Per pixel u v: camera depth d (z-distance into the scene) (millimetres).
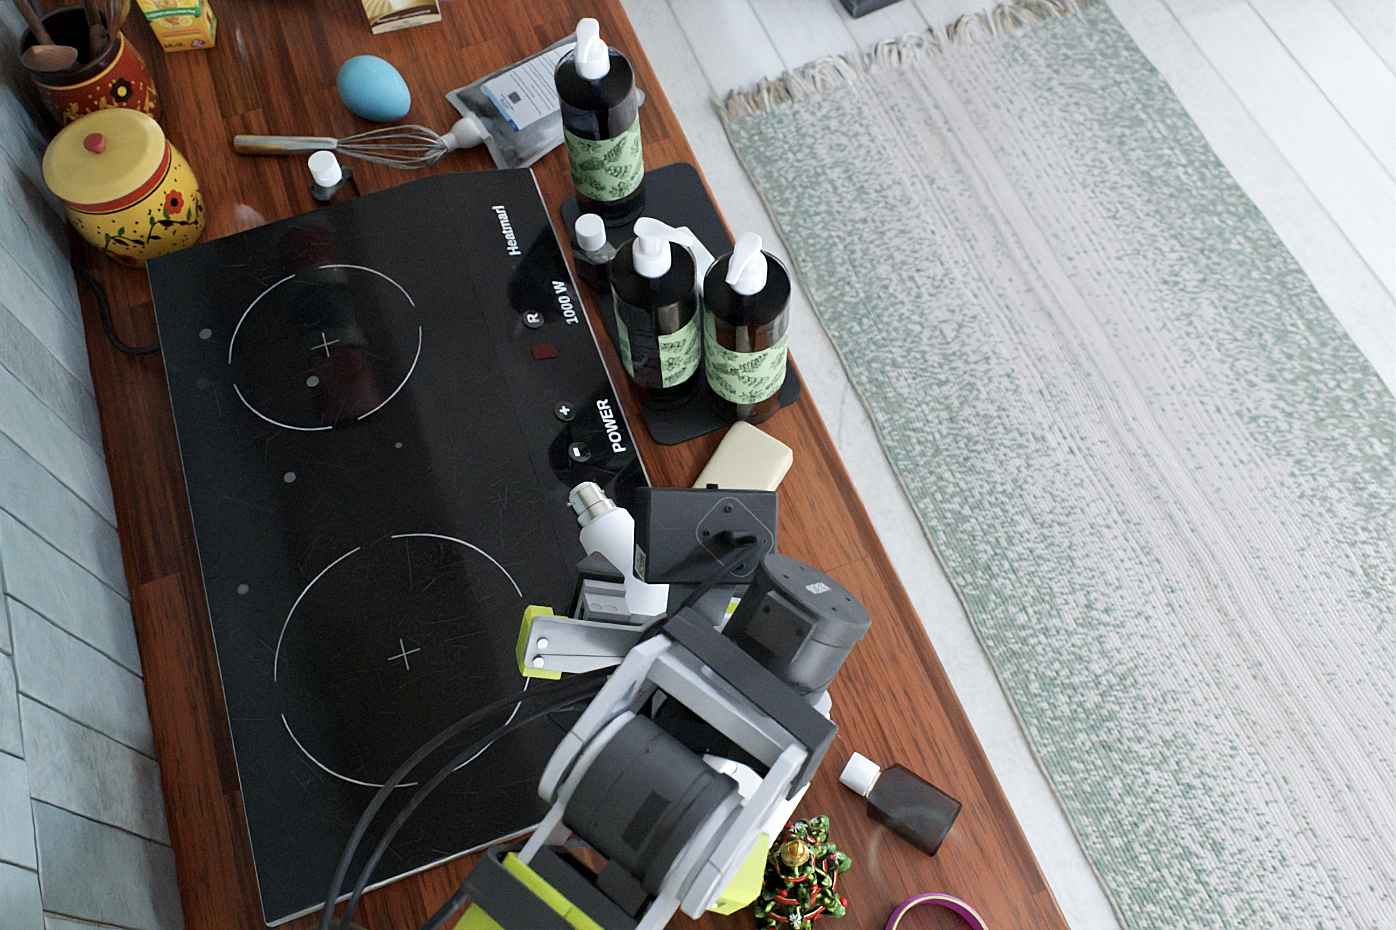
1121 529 1928
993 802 884
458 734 854
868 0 2421
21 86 1160
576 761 479
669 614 613
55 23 1135
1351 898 1672
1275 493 1948
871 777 870
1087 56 2379
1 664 727
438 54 1235
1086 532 1928
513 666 875
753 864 530
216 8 1275
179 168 1079
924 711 915
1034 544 1924
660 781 464
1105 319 2106
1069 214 2209
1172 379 2048
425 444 959
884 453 2012
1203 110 2318
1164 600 1874
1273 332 2085
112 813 806
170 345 1009
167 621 968
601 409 993
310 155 1180
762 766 516
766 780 462
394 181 1162
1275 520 1927
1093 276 2147
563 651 613
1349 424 1999
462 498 937
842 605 534
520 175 1108
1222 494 1950
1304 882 1684
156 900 827
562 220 1135
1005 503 1956
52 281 1051
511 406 972
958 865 865
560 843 501
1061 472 1979
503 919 456
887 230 2207
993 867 864
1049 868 1710
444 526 926
